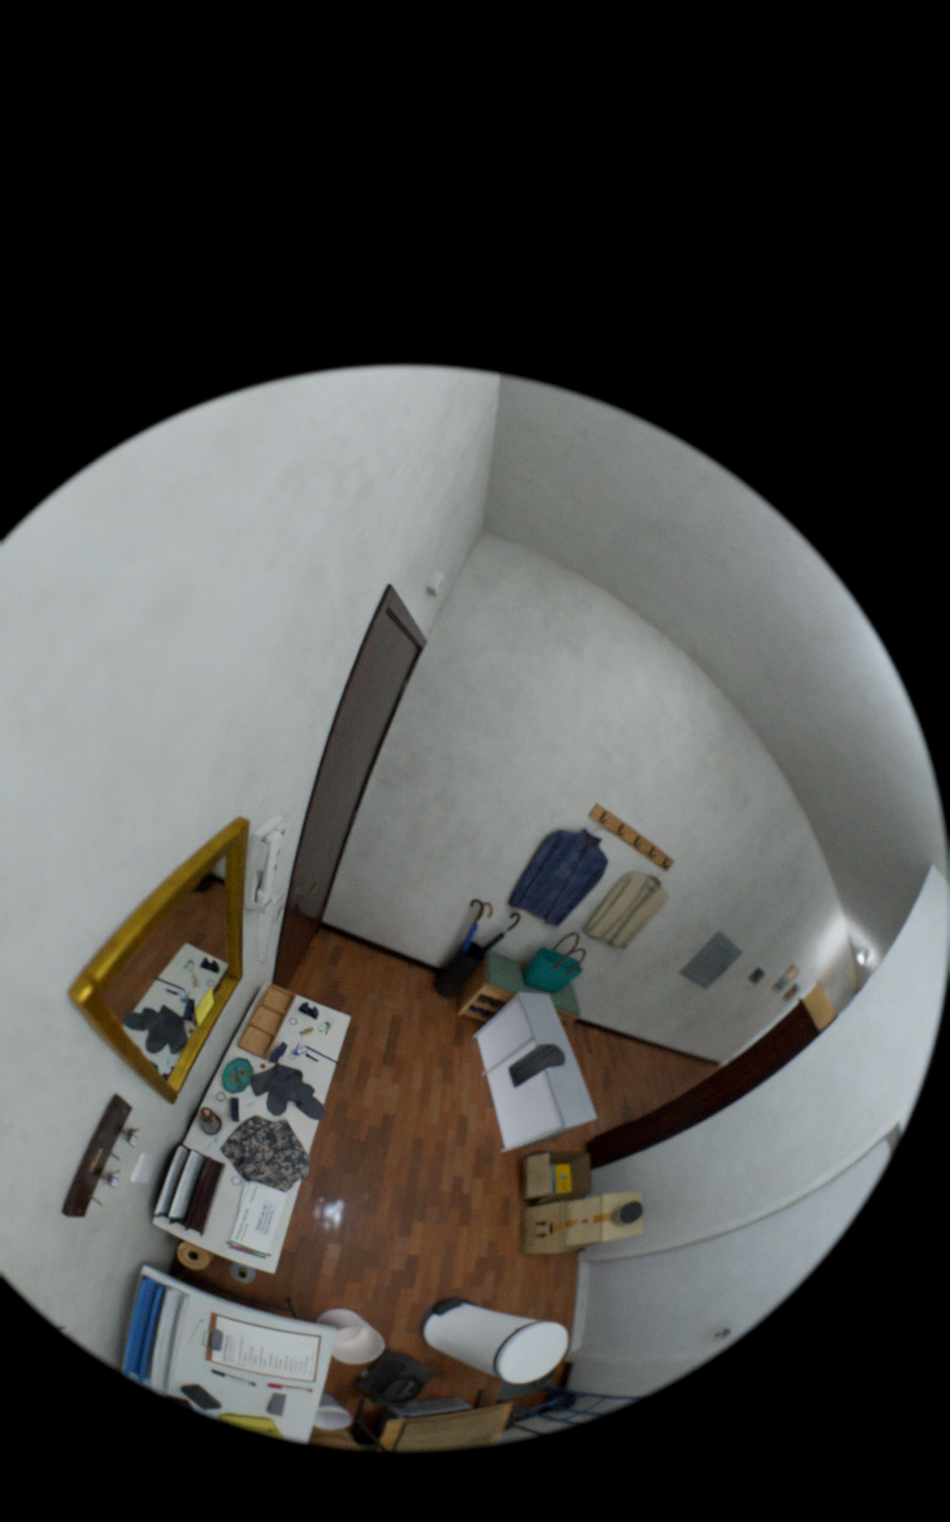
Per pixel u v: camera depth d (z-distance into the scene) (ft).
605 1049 9.246
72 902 0.735
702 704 4.016
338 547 1.015
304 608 1.202
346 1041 6.649
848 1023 1.474
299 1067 3.419
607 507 1.231
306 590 1.101
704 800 5.144
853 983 6.427
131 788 0.852
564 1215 3.862
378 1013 7.494
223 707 1.144
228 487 0.294
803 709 1.760
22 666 0.227
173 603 0.542
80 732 0.523
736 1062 3.706
